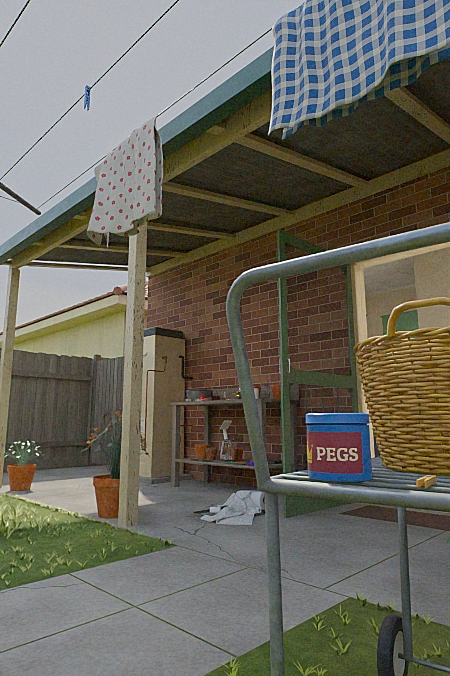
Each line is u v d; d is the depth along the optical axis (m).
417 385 0.752
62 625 1.449
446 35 0.795
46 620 1.485
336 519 3.012
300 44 1.042
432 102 2.830
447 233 0.505
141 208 1.433
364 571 1.970
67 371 6.623
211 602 1.633
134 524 2.834
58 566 2.040
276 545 0.711
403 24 0.848
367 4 0.940
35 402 6.220
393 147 3.404
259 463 0.707
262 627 1.435
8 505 3.515
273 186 3.892
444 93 2.741
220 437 4.911
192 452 5.195
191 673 1.173
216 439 4.950
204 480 4.844
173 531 2.683
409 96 2.552
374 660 1.239
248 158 3.269
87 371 6.851
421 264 5.416
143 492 4.150
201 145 2.780
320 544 2.401
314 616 1.490
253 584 1.813
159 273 6.115
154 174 1.410
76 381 6.703
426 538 2.525
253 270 0.659
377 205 3.938
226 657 1.253
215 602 1.633
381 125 3.028
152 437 4.926
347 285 3.954
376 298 8.536
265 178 3.688
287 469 3.076
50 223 3.756
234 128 2.583
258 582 1.835
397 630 1.106
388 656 1.046
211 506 3.470
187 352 5.488
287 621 1.478
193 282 5.580
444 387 0.730
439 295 5.220
